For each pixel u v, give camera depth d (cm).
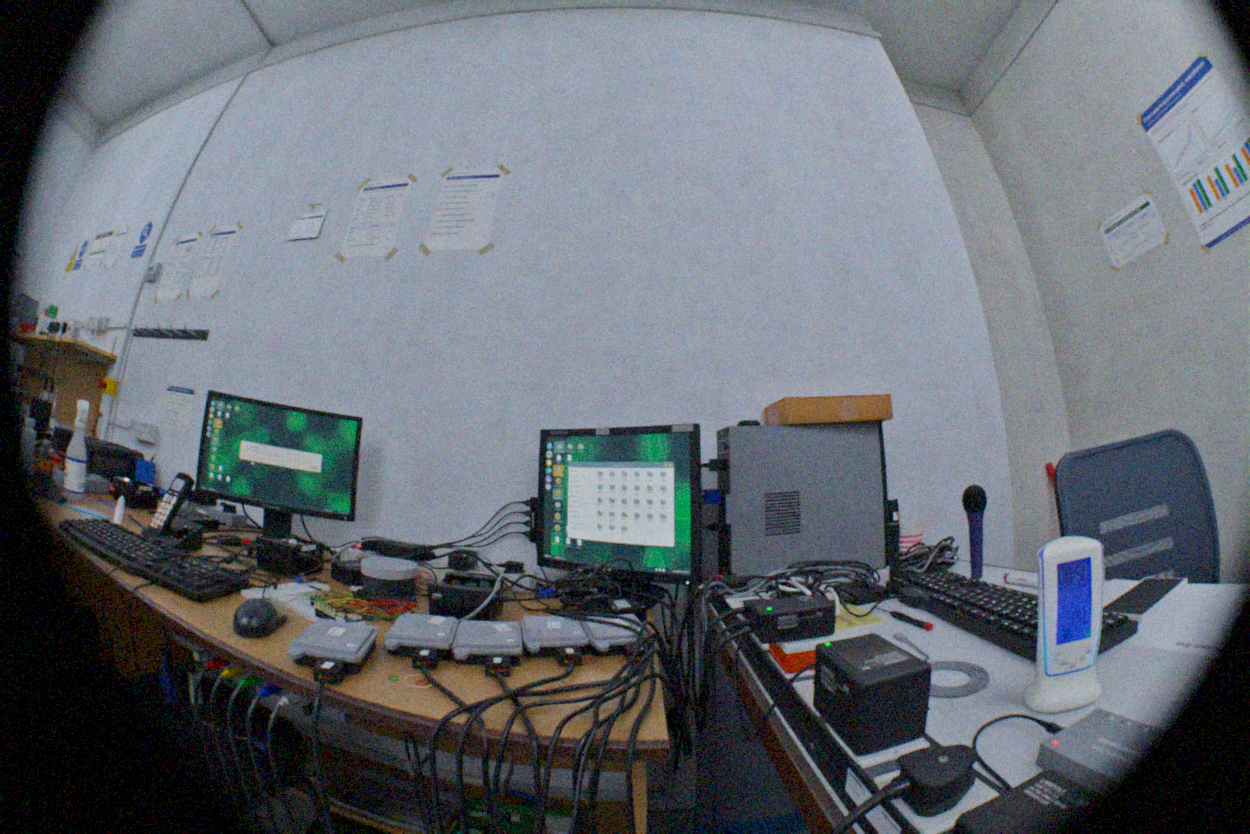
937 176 135.0
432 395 102.5
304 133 132.9
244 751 29.4
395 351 105.8
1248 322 56.1
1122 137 102.9
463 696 34.1
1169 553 44.3
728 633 53.7
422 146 129.4
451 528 92.0
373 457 96.1
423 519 92.1
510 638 47.0
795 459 86.3
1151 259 97.8
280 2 134.5
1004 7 143.5
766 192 126.8
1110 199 115.0
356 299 110.2
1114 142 107.5
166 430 91.0
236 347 102.9
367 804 47.1
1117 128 104.3
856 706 19.0
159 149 135.0
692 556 73.5
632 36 151.4
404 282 112.5
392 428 99.0
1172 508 47.7
